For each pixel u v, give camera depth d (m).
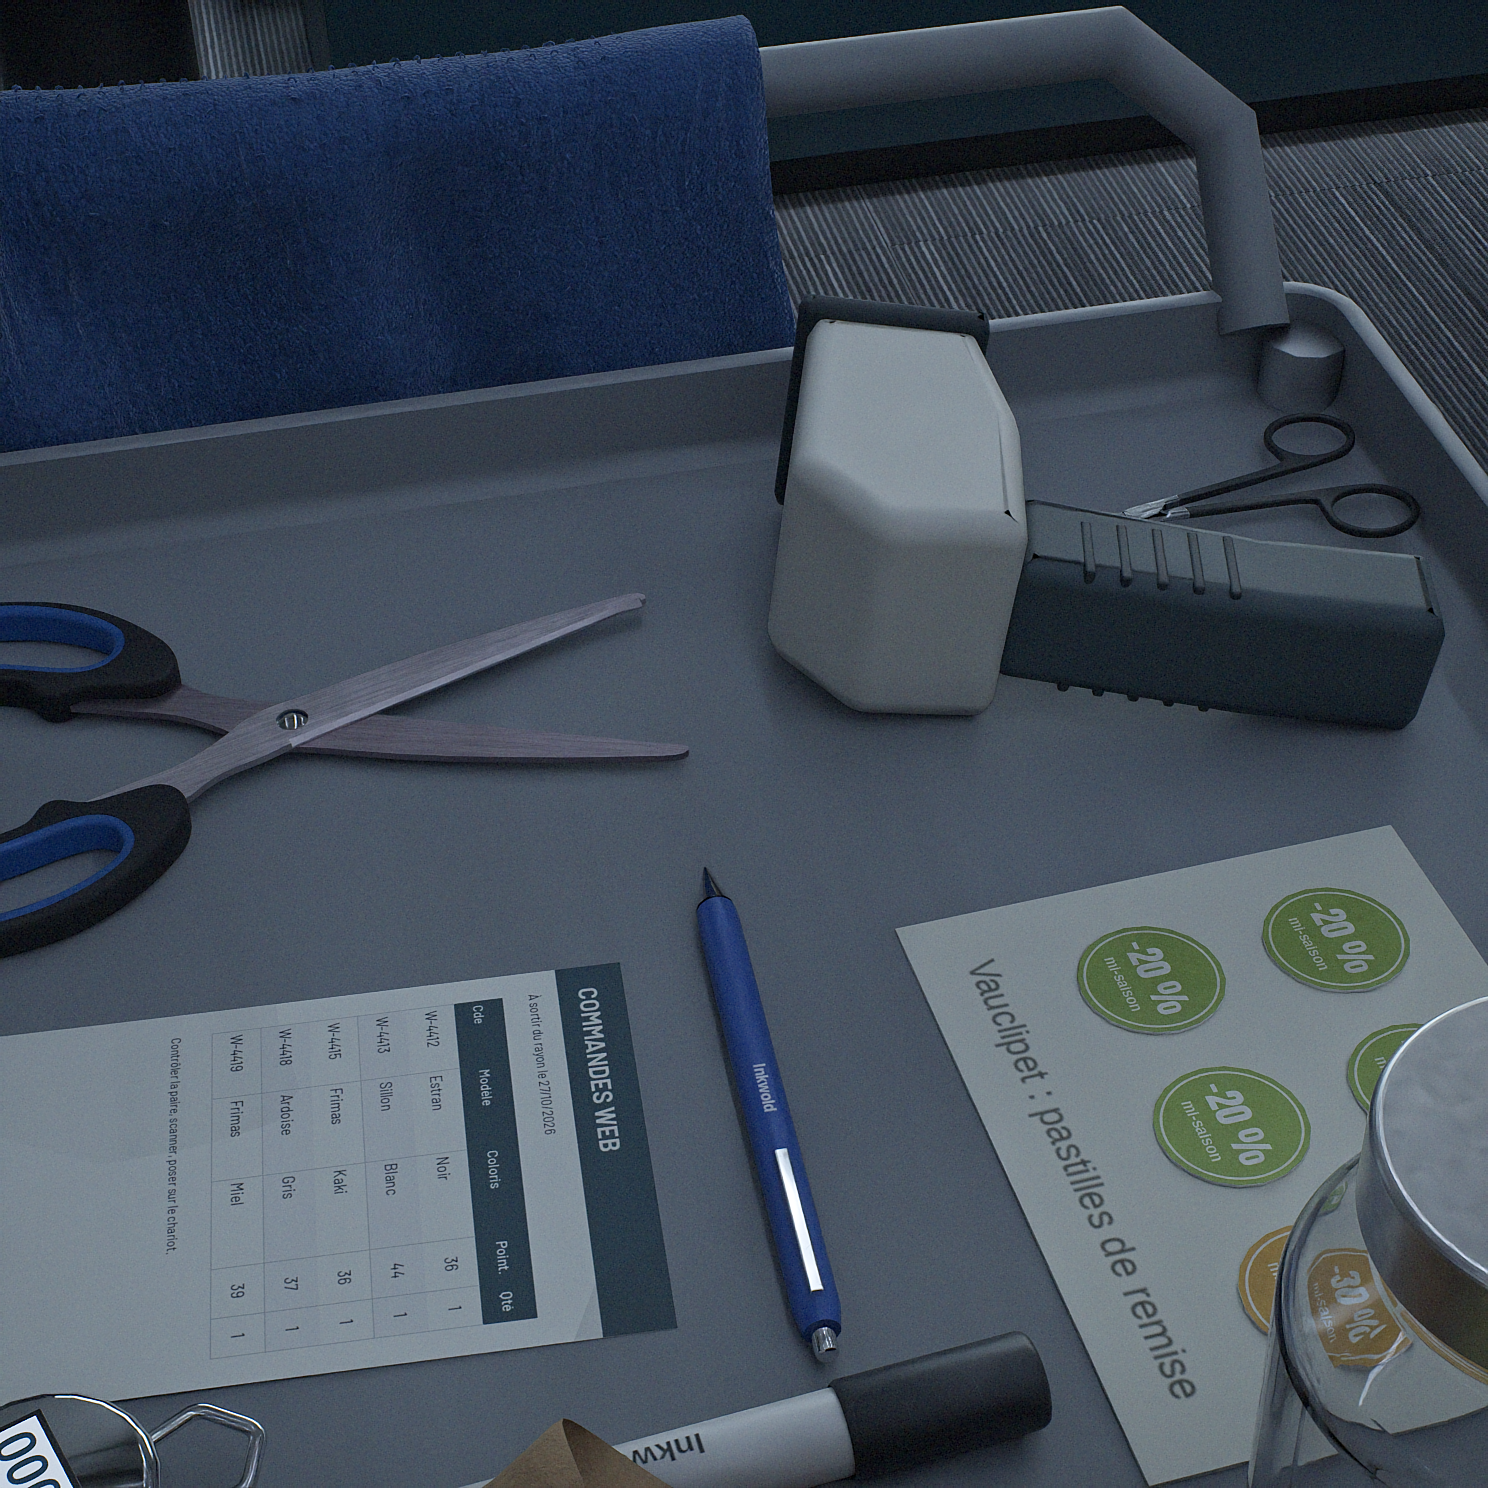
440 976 0.617
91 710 0.685
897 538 0.639
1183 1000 0.604
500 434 0.755
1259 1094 0.582
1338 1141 0.573
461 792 0.666
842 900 0.634
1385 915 0.624
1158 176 2.642
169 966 0.621
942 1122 0.581
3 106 0.714
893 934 0.625
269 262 0.748
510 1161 0.574
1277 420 0.774
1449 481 0.721
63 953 0.625
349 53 2.391
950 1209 0.562
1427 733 0.676
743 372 0.760
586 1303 0.545
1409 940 0.617
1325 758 0.670
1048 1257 0.551
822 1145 0.576
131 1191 0.569
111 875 0.629
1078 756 0.672
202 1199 0.567
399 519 0.754
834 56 0.756
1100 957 0.615
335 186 0.729
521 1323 0.541
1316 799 0.658
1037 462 0.770
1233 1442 0.516
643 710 0.689
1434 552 0.732
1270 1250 0.550
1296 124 2.703
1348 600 0.652
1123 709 0.686
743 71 0.745
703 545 0.743
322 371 0.767
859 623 0.658
